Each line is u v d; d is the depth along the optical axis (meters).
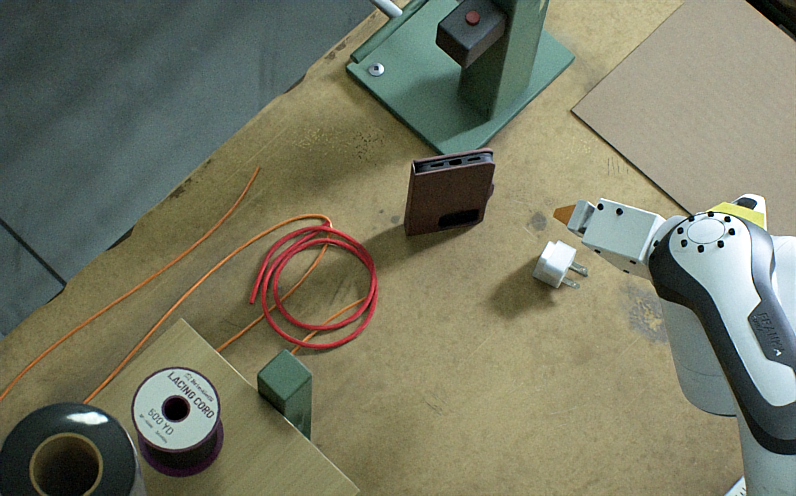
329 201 2.027
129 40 3.061
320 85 2.076
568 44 2.103
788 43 2.108
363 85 2.071
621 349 1.977
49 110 3.013
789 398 1.478
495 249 2.013
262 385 1.344
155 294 1.984
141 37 3.064
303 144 2.050
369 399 1.949
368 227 2.018
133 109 3.017
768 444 1.466
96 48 3.054
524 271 2.005
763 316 1.535
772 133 2.068
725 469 1.934
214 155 2.043
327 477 1.343
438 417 1.945
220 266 1.997
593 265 2.010
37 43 3.055
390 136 2.057
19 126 3.001
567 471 1.928
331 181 2.036
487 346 1.974
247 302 1.984
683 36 2.107
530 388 1.959
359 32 2.101
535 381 1.962
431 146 2.047
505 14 1.843
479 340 1.976
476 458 1.930
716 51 2.102
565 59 2.083
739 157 2.056
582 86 2.085
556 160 2.052
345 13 3.090
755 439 1.476
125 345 1.963
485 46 1.859
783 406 1.474
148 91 3.030
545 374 1.965
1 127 3.000
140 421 1.289
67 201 2.958
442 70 2.074
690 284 1.577
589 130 2.066
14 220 2.944
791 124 2.072
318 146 2.050
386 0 1.837
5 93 3.021
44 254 2.925
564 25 2.112
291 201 2.026
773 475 1.464
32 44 3.054
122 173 2.977
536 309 1.990
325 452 1.928
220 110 3.021
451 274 2.001
